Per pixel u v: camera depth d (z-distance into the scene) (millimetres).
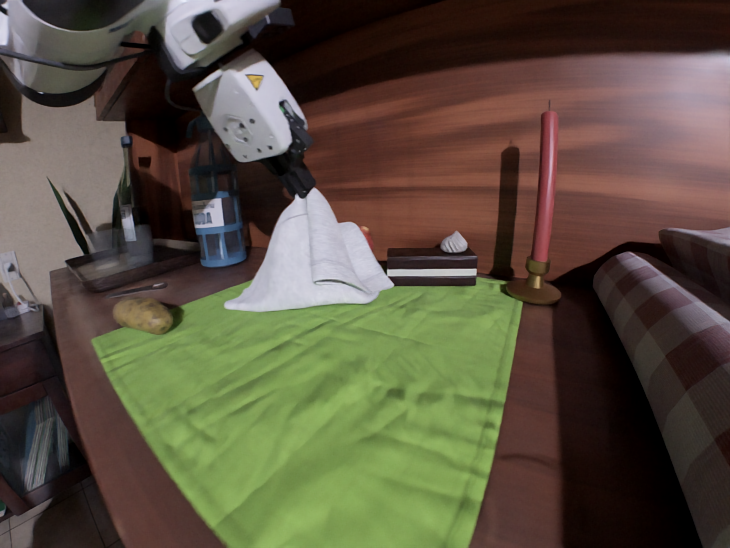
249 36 250
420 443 143
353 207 523
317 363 226
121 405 167
